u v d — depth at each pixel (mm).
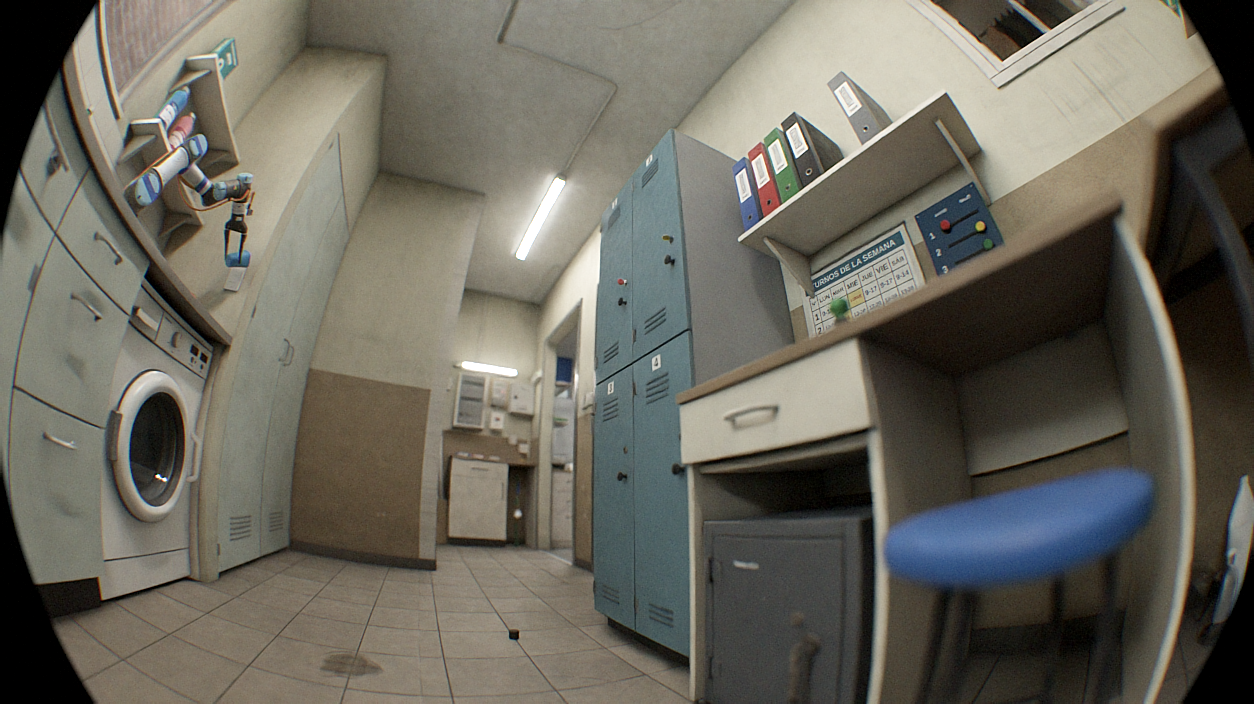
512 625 1188
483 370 4083
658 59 1890
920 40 858
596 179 2853
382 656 705
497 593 1635
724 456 759
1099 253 270
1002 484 632
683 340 1094
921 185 916
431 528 2025
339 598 1049
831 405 565
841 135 1208
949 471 629
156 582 368
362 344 2138
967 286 395
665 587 951
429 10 1406
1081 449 466
